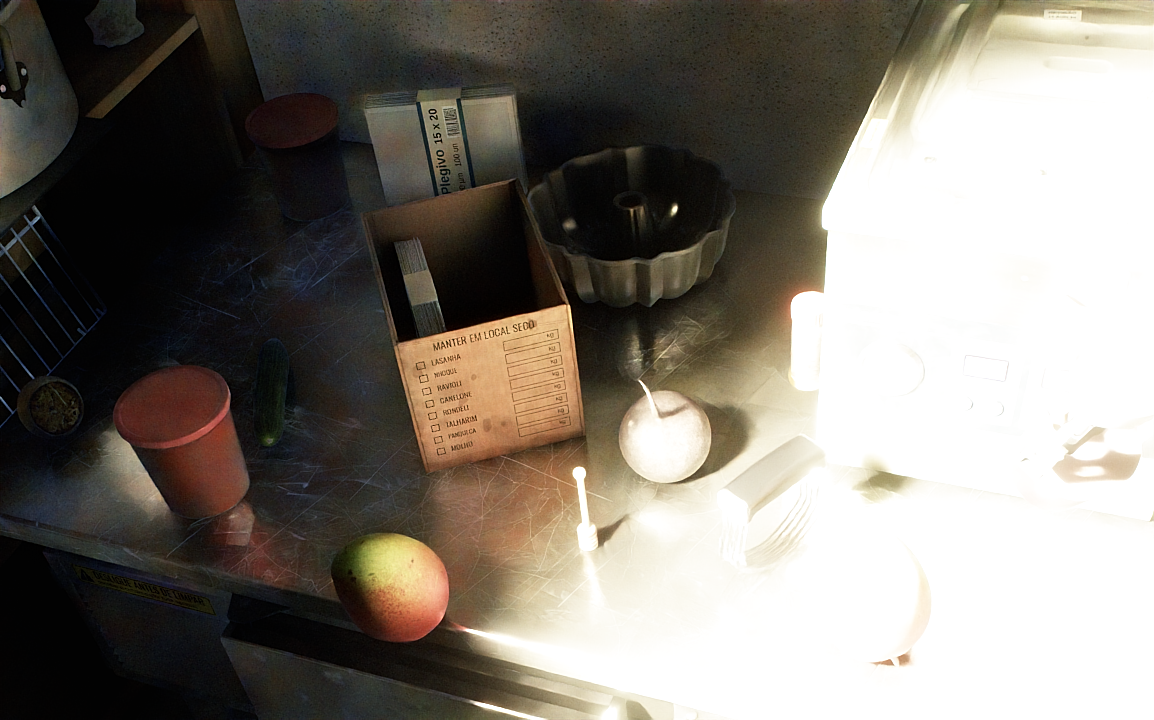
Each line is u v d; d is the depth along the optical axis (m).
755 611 1.354
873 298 1.270
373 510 1.503
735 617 1.352
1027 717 1.240
